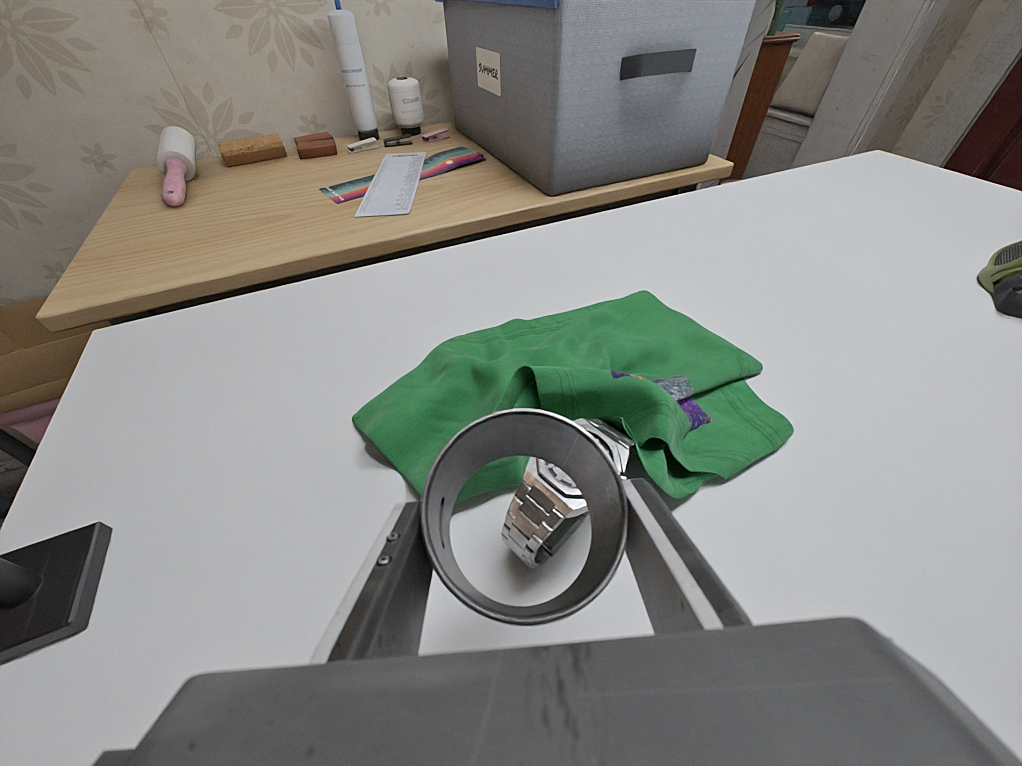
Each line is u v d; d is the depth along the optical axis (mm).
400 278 434
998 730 168
